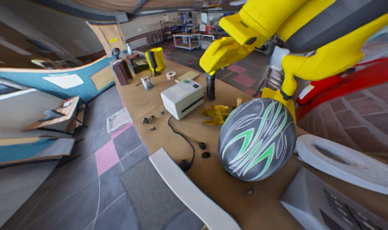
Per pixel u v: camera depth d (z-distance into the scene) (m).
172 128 0.499
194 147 0.433
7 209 0.935
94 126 1.728
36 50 2.281
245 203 0.253
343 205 0.224
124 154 1.336
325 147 0.311
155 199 0.922
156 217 0.767
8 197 0.958
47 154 1.067
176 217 0.775
